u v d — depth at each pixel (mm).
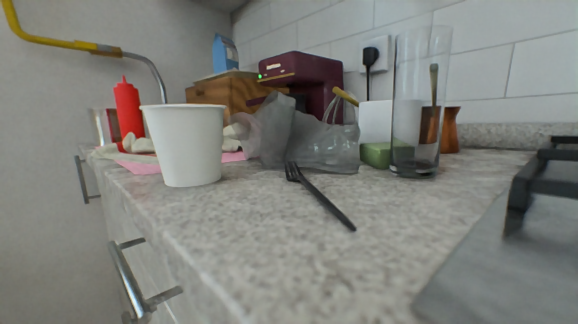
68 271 885
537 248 129
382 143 398
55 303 876
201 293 124
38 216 816
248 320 92
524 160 381
